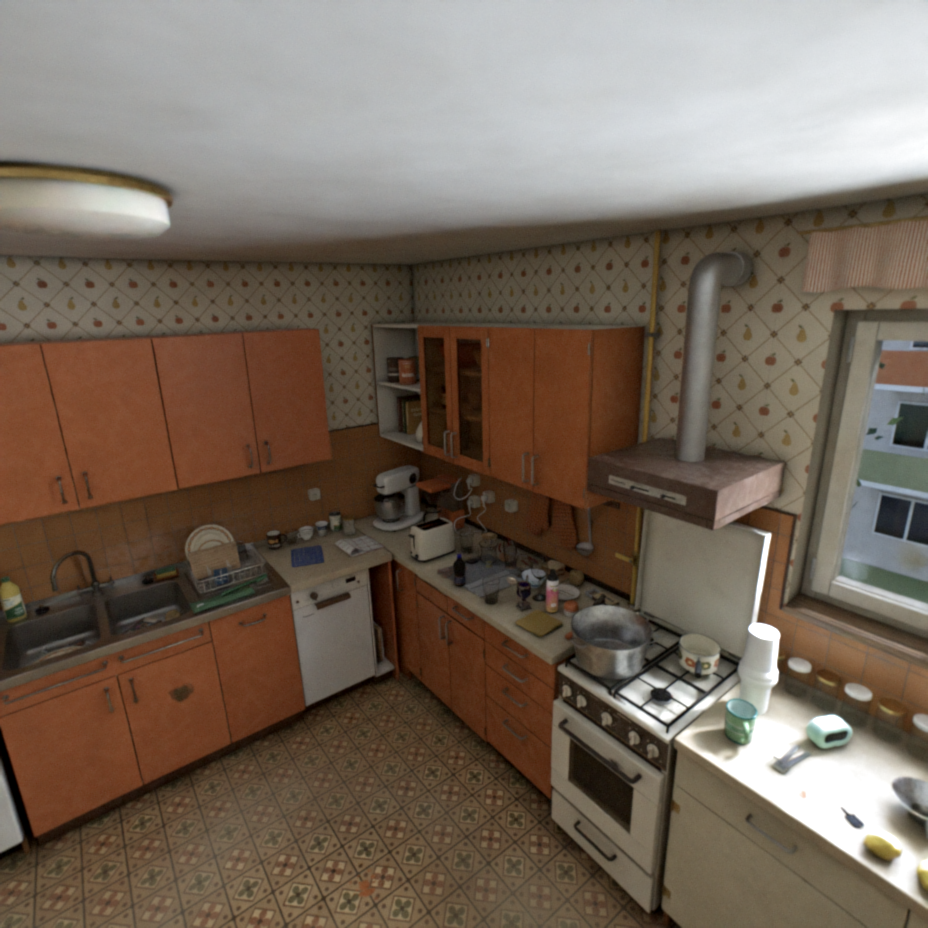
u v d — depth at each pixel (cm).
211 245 212.7
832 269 159.8
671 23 52.3
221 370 259.4
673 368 214.4
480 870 219.5
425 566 292.7
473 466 276.0
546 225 186.3
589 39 54.8
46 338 241.6
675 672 207.9
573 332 207.6
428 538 294.5
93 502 238.0
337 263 316.5
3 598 243.4
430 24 51.0
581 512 268.5
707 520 164.4
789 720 178.2
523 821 240.1
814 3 50.0
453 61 58.8
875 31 55.8
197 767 271.5
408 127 80.1
